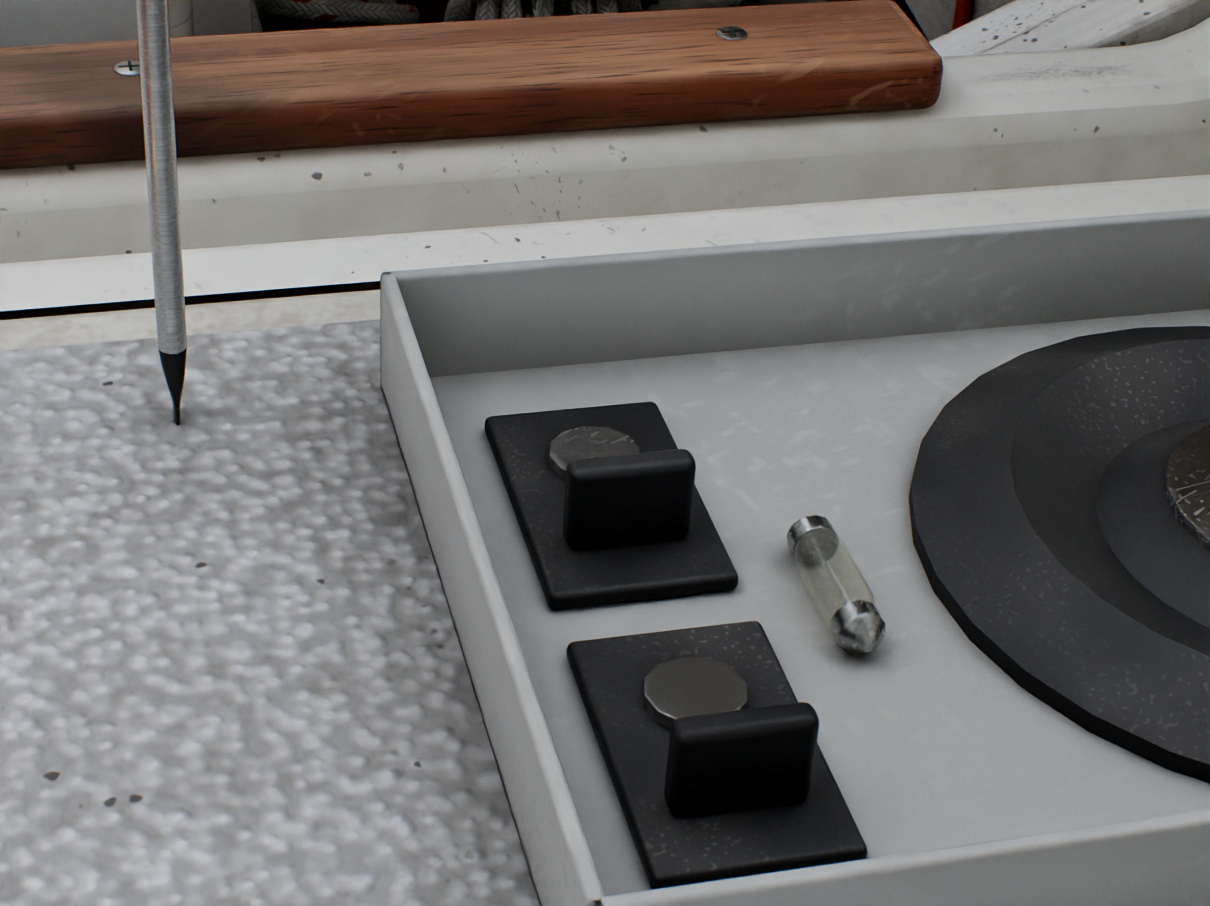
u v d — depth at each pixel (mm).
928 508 442
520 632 412
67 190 575
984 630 413
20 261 578
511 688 366
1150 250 506
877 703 401
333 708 397
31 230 575
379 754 388
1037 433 455
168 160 431
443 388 476
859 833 369
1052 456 452
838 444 466
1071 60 656
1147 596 421
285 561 430
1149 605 417
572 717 394
